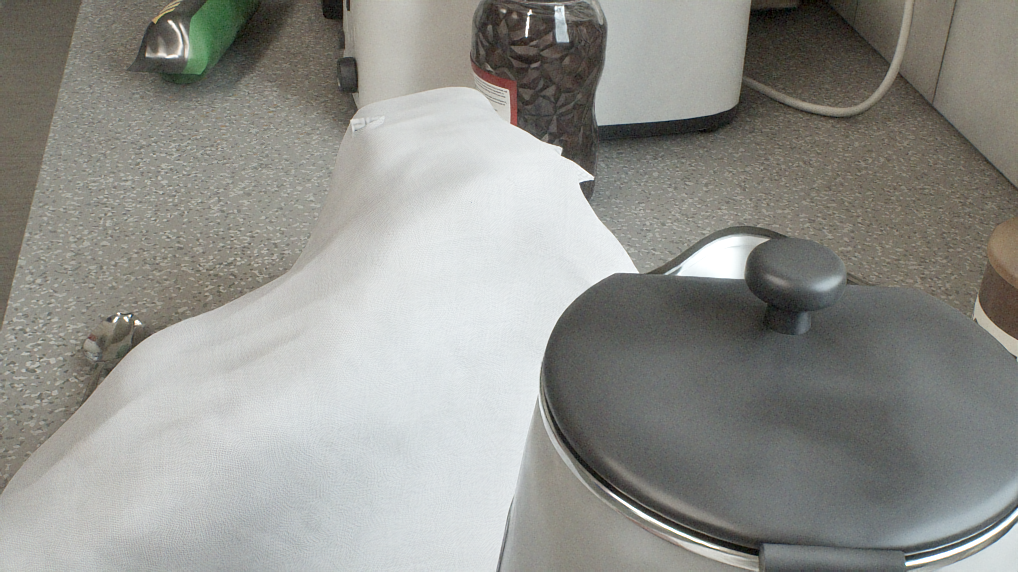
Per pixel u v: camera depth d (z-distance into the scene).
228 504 0.483
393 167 0.559
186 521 0.475
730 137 0.930
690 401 0.304
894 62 0.932
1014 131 0.879
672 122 0.911
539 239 0.559
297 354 0.505
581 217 0.569
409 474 0.554
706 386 0.308
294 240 0.789
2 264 1.795
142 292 0.736
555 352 0.325
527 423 0.583
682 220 0.829
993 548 0.292
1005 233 0.644
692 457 0.290
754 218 0.835
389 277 0.523
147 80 0.968
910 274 0.786
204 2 0.963
